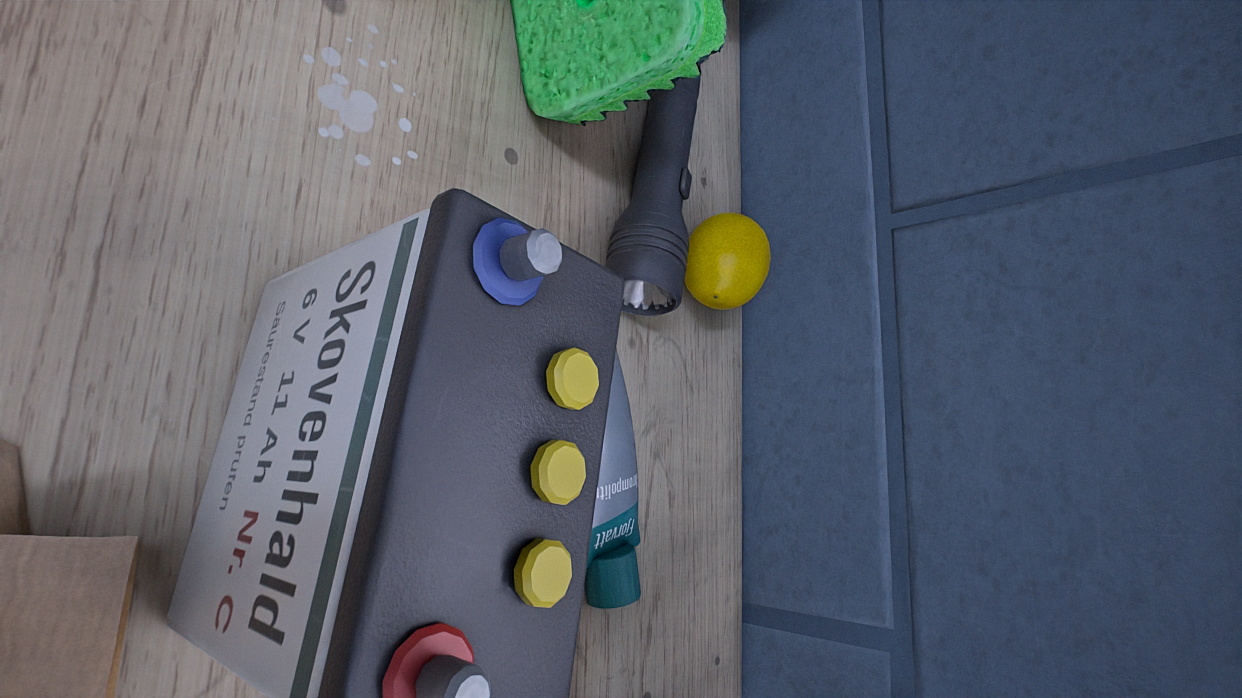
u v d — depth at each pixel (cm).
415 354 14.5
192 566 20.2
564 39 32.1
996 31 38.9
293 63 25.7
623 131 40.0
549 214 34.8
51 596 17.5
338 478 15.3
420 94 29.8
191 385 22.0
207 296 22.6
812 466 42.4
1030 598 33.2
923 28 42.1
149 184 21.7
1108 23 35.0
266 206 24.4
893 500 38.8
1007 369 35.7
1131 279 32.5
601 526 31.6
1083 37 35.7
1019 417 34.9
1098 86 34.8
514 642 15.3
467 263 15.6
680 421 40.9
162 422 21.2
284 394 19.2
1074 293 34.1
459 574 14.5
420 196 29.2
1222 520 28.8
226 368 22.8
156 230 21.7
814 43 47.6
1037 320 35.1
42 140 19.7
